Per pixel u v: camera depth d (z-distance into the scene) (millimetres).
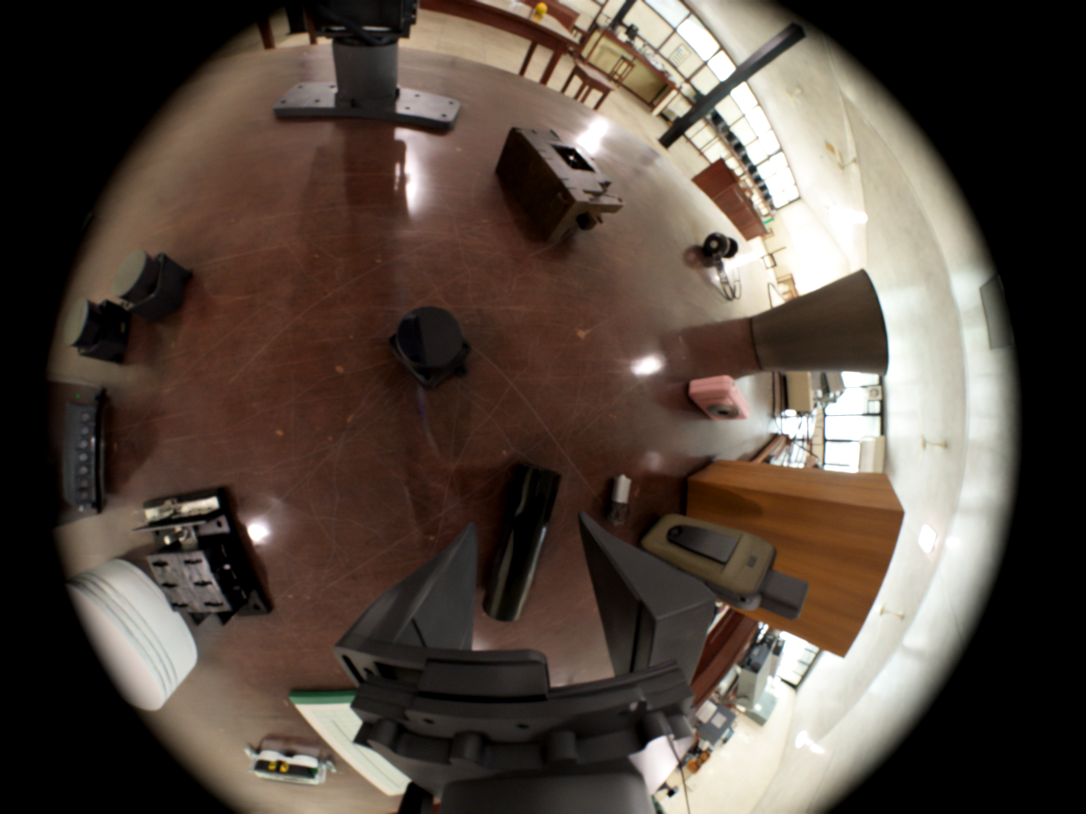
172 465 58
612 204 153
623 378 208
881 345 167
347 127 90
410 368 113
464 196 143
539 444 170
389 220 121
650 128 2251
